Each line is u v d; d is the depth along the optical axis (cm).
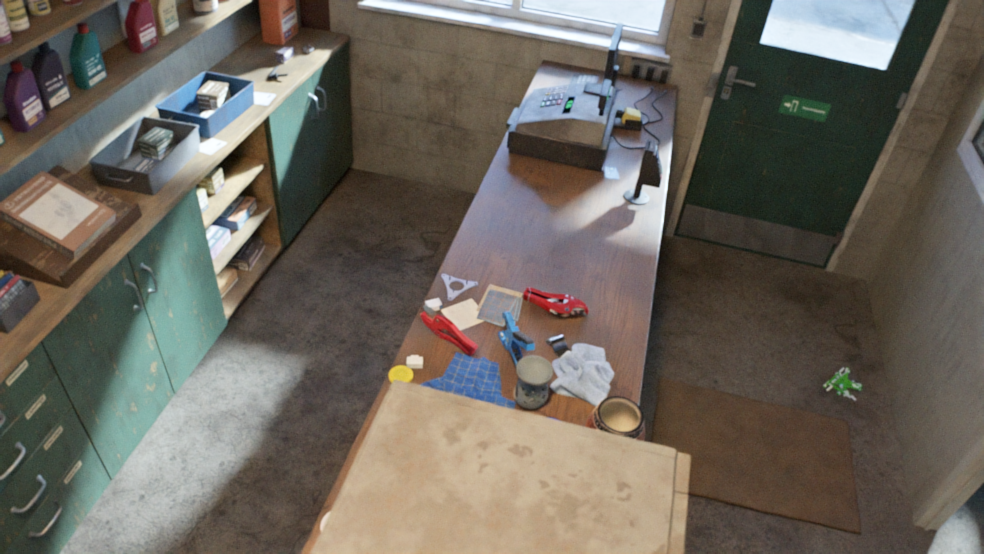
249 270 351.8
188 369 299.7
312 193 387.5
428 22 371.5
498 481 84.3
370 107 414.1
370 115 417.6
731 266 401.3
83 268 226.1
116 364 249.1
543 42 363.0
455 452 86.9
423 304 221.5
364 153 436.3
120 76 251.1
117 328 245.4
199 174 273.5
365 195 424.8
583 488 84.4
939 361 294.2
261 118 311.0
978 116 304.4
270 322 340.7
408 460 85.5
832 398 331.6
